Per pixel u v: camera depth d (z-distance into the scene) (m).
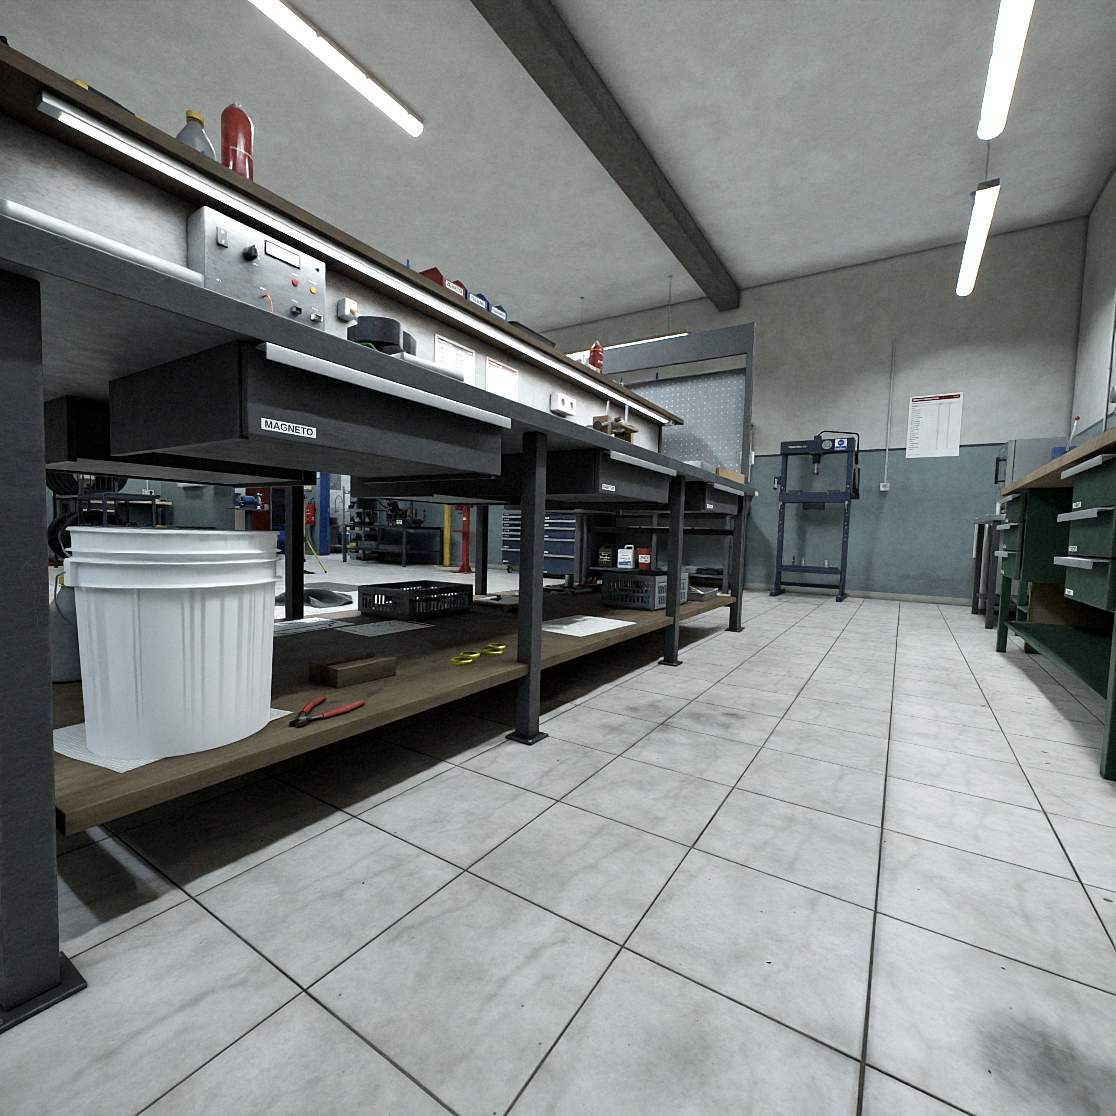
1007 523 2.855
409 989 0.691
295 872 0.918
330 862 0.948
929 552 5.277
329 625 1.992
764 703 1.933
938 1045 0.635
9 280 0.600
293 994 0.679
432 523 8.938
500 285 6.214
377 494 2.295
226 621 0.879
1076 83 3.286
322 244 1.390
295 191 4.572
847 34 3.011
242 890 0.869
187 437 0.895
